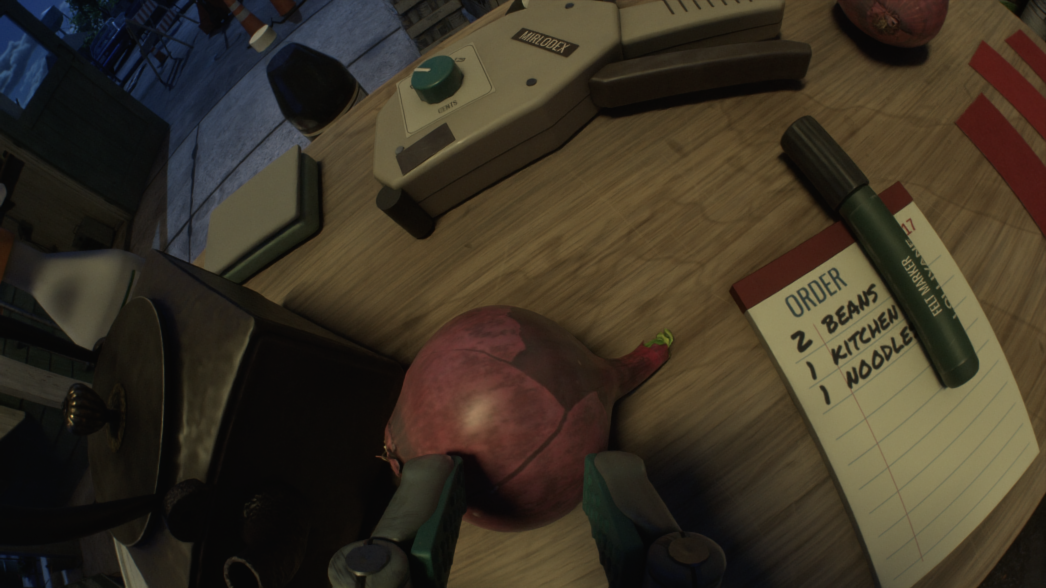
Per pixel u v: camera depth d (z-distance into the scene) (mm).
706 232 169
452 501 73
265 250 230
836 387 126
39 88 1189
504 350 104
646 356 145
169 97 2861
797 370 133
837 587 104
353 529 151
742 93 187
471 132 177
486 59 193
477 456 94
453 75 183
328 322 213
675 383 152
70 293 149
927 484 100
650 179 185
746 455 135
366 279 214
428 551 55
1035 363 95
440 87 182
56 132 1400
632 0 235
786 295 143
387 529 60
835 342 131
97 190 1779
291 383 114
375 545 53
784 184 165
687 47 188
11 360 843
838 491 117
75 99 1529
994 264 118
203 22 3010
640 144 194
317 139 278
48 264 135
